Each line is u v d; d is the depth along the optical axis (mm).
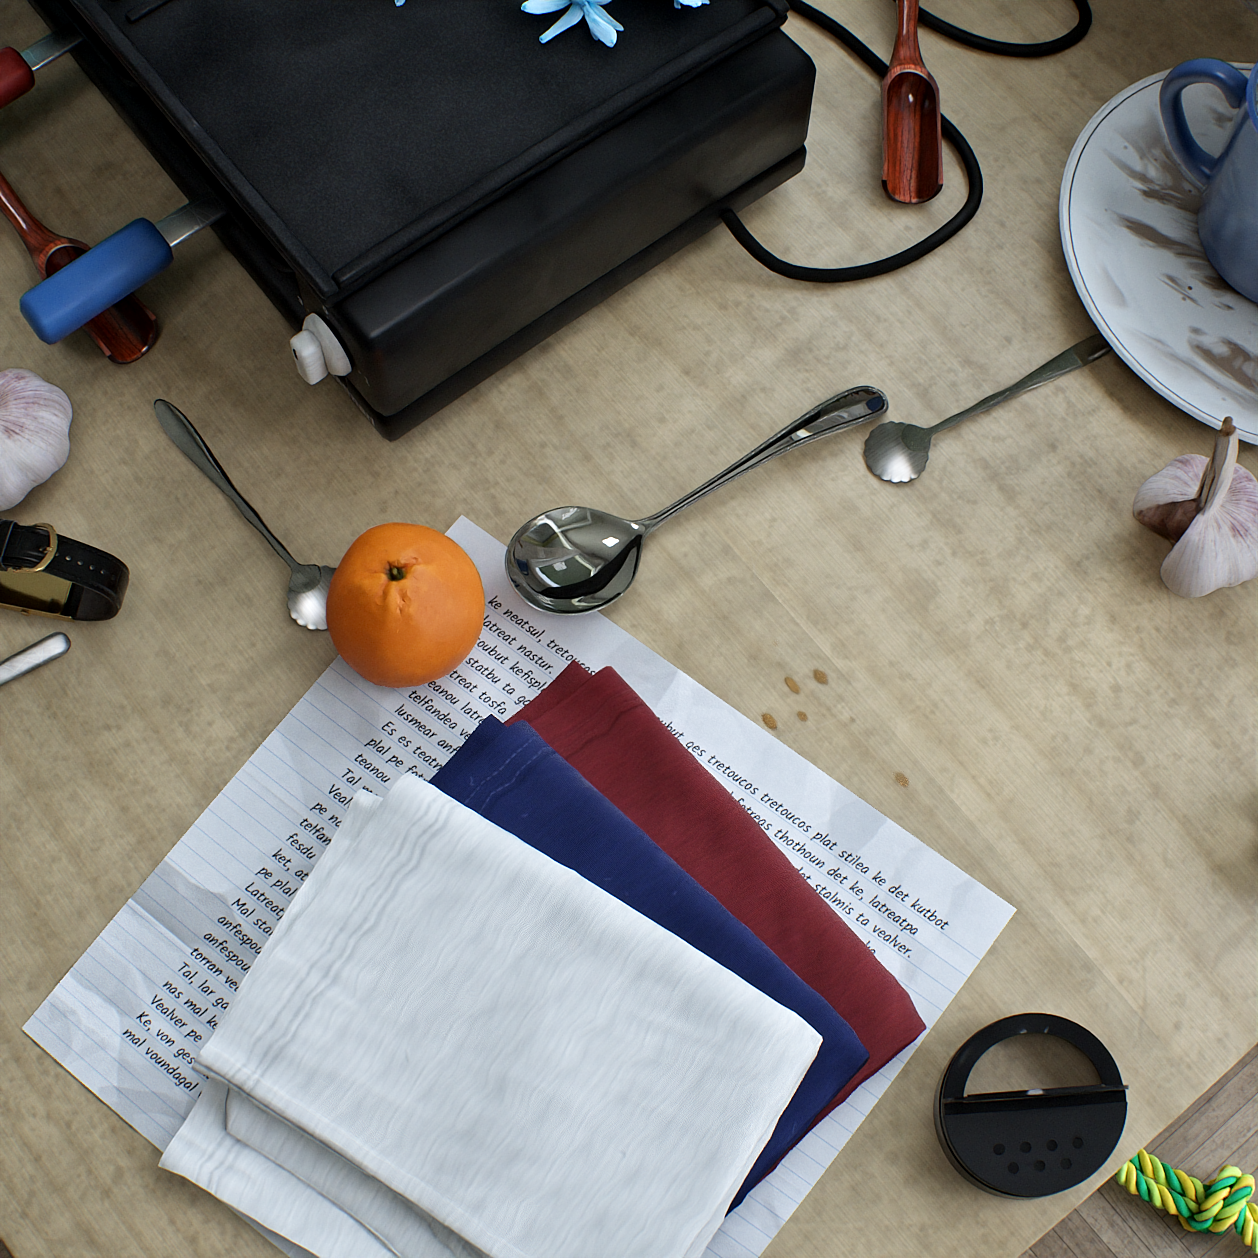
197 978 667
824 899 681
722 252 781
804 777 698
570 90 697
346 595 675
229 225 751
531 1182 621
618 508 738
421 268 676
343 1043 642
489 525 735
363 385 702
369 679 688
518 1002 642
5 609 720
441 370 710
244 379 758
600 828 669
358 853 665
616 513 737
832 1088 637
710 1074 631
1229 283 763
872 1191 642
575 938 648
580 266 718
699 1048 634
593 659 714
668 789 683
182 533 733
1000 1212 639
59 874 682
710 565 729
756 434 750
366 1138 633
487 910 653
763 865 672
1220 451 680
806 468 745
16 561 673
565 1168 621
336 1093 637
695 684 711
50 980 667
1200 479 706
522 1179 622
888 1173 644
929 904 680
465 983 645
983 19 831
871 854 687
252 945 672
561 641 717
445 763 686
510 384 758
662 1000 640
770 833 690
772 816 692
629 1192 617
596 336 766
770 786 696
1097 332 770
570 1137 625
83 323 723
